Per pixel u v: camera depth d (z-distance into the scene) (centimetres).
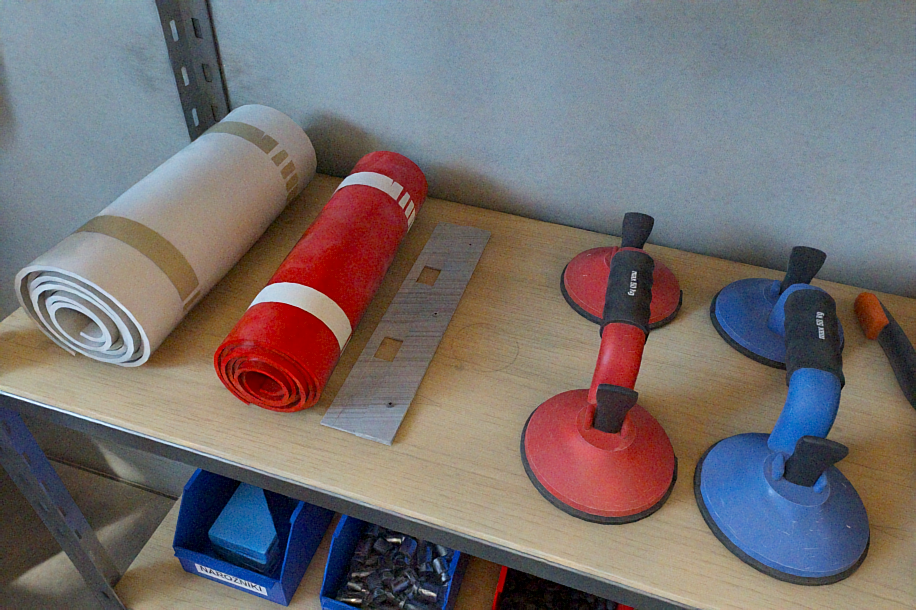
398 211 64.2
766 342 59.0
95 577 77.7
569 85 64.6
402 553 84.1
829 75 57.2
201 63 75.7
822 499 45.1
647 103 63.4
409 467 49.7
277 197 66.2
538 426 50.8
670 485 48.8
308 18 68.4
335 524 92.4
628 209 71.2
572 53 62.5
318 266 54.7
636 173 68.3
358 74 70.7
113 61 79.6
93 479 157.7
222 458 50.5
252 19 70.4
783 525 44.6
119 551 145.1
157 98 81.2
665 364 58.8
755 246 69.5
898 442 53.6
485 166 73.2
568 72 63.8
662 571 44.6
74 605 136.4
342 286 54.5
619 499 46.5
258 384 51.7
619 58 61.5
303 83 73.5
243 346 48.9
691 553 45.6
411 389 54.7
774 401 56.2
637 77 62.1
